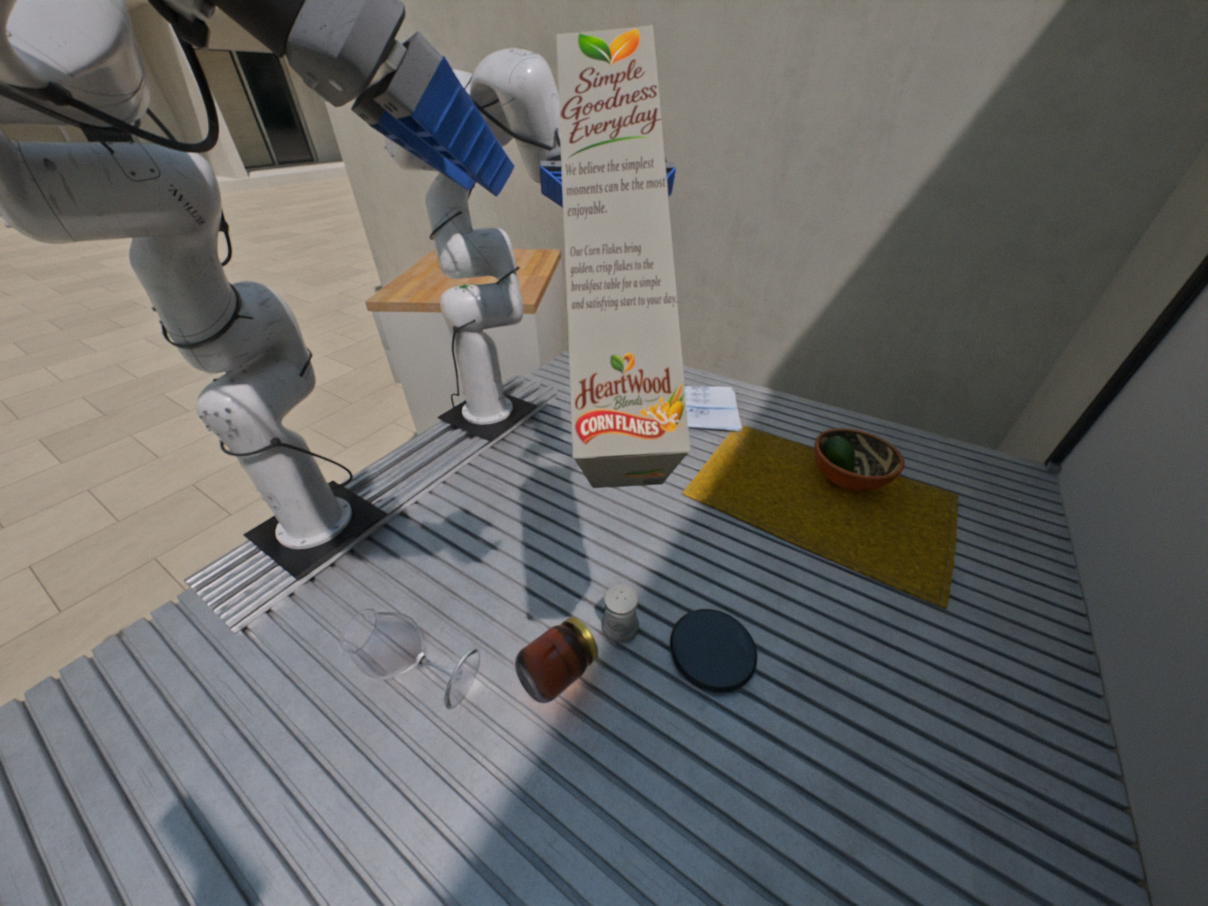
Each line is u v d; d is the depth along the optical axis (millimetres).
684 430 273
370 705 640
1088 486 865
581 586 779
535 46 1990
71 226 431
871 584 778
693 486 970
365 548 848
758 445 1082
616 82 320
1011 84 1328
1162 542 639
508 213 2539
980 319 1655
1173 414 716
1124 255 1385
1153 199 1299
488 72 566
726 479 987
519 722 610
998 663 669
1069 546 840
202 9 204
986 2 1275
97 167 425
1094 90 1255
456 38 2165
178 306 549
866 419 1173
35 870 497
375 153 2846
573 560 823
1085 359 1400
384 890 482
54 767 583
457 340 987
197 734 612
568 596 763
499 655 696
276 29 207
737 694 637
